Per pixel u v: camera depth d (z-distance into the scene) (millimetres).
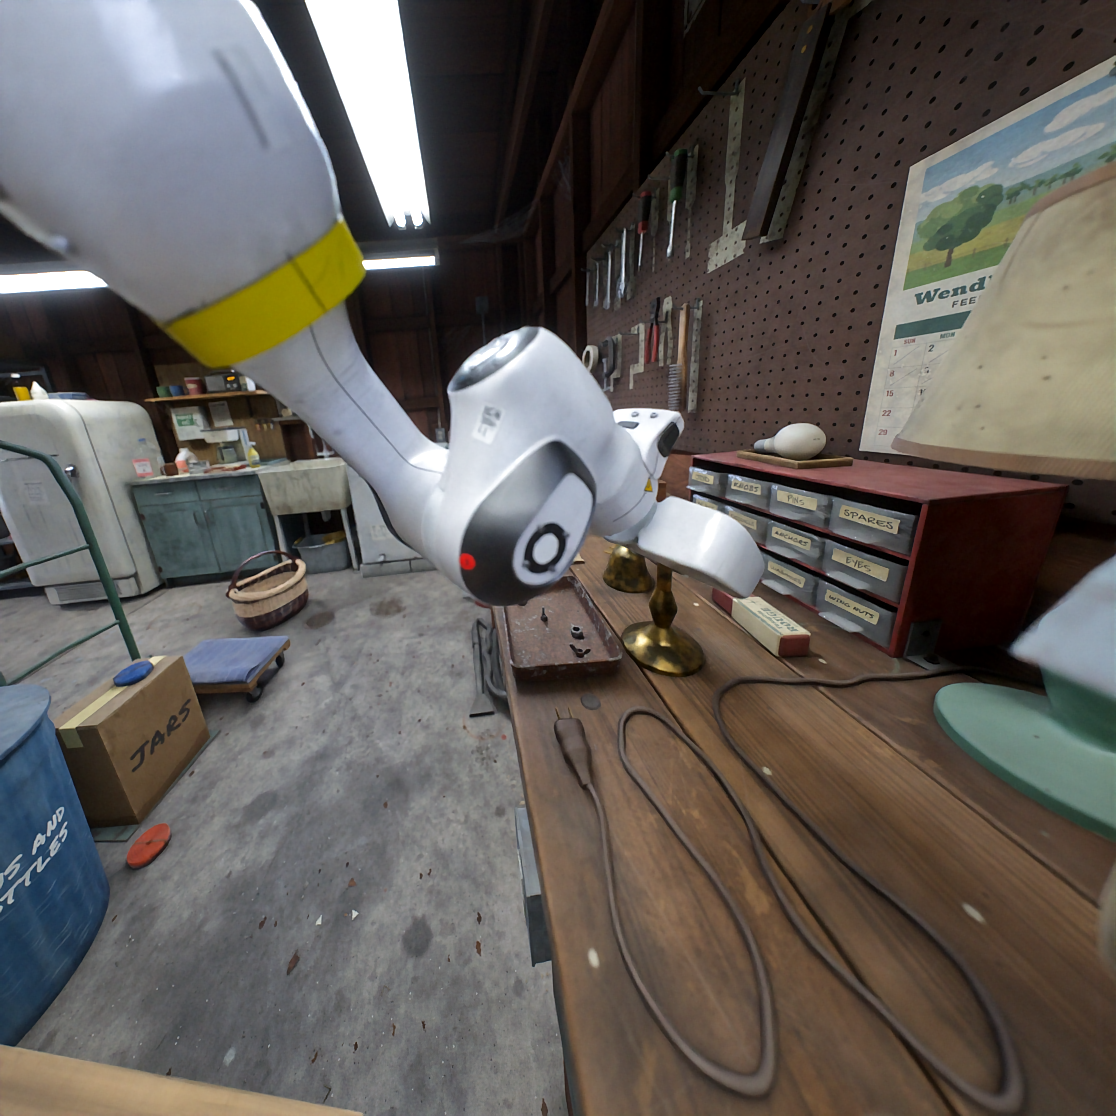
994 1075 146
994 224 366
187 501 2441
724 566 243
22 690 800
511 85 1785
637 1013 167
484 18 1622
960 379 233
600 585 556
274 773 1138
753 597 439
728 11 794
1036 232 210
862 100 470
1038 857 210
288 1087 595
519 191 2502
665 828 238
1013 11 343
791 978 174
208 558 2548
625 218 1098
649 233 979
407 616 1966
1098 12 300
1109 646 77
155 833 974
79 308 2644
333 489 2420
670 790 260
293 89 113
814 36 489
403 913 792
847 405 524
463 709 1321
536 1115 554
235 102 94
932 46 400
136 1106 222
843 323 518
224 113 93
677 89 981
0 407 2047
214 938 778
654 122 1031
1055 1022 156
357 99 919
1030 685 320
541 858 228
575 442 206
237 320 128
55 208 91
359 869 876
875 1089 145
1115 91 295
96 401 2347
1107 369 173
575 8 1433
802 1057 153
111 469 2313
